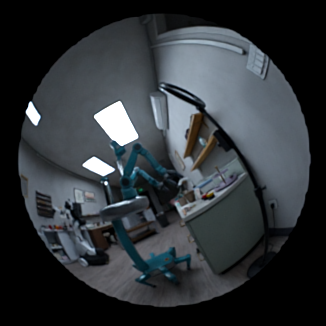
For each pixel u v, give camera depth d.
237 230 0.332
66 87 0.463
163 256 0.614
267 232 0.103
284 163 0.167
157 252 1.054
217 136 0.324
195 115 0.713
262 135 0.297
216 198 0.434
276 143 0.209
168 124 1.932
